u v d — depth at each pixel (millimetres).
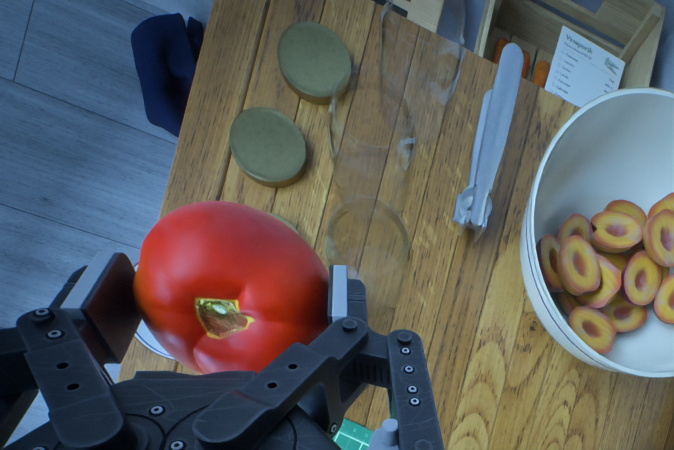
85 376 105
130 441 98
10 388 125
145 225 1136
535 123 446
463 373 444
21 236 1075
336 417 144
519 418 462
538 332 461
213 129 377
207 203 147
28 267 1082
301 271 158
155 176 1135
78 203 1098
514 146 442
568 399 474
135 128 1118
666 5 819
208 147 377
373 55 404
